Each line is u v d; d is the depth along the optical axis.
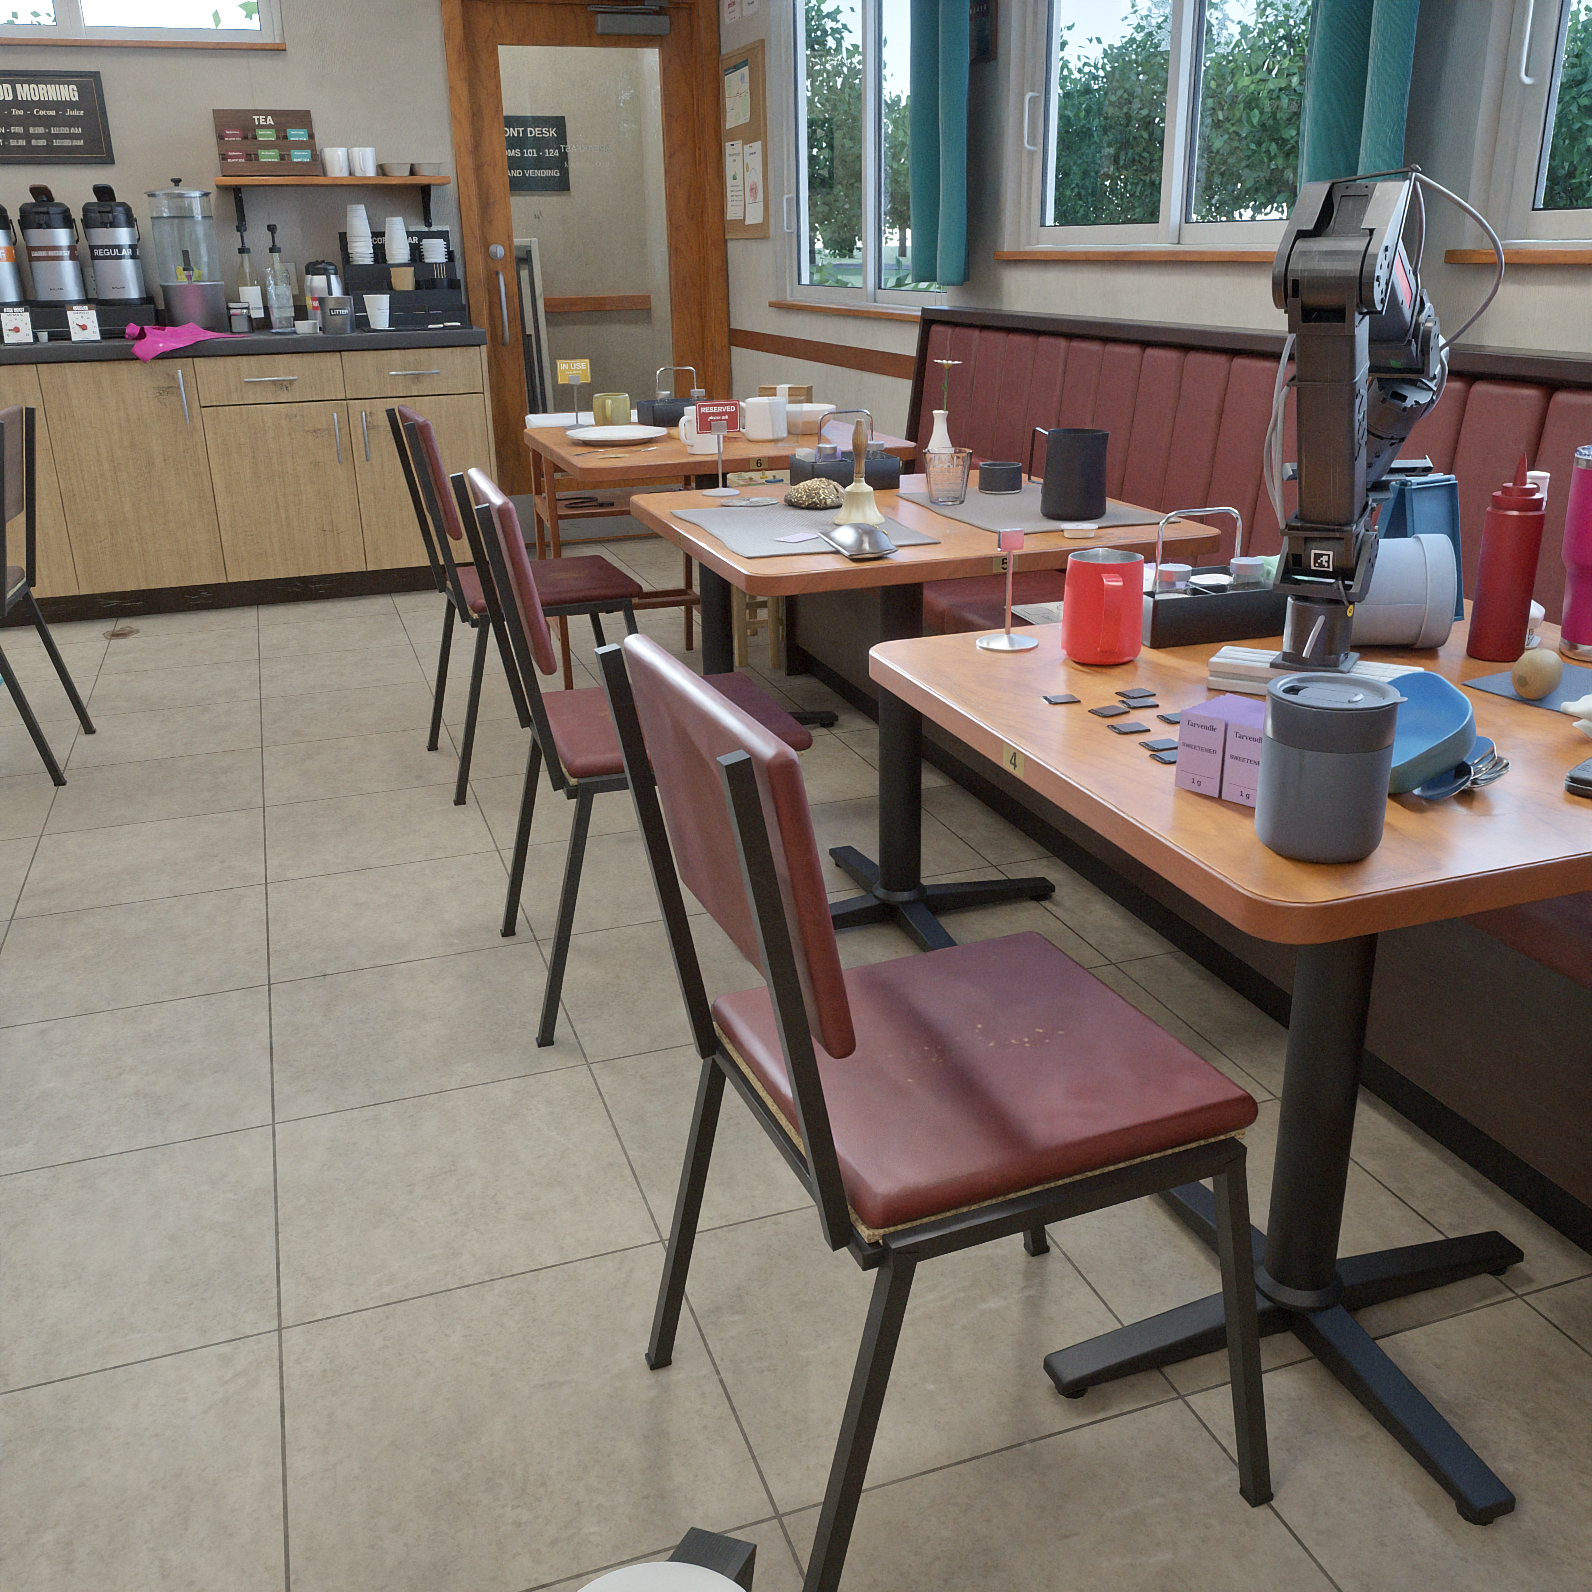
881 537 2.106
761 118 5.323
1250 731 1.142
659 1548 1.419
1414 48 2.396
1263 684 1.434
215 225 5.329
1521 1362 1.629
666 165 5.848
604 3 5.561
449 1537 1.435
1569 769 1.228
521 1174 1.995
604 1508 1.465
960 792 3.342
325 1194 1.961
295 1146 2.068
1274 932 1.005
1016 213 3.755
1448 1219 1.867
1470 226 2.350
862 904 2.659
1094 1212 1.894
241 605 5.237
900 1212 1.186
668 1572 1.063
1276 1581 1.371
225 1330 1.717
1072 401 3.354
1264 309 2.839
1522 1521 1.429
